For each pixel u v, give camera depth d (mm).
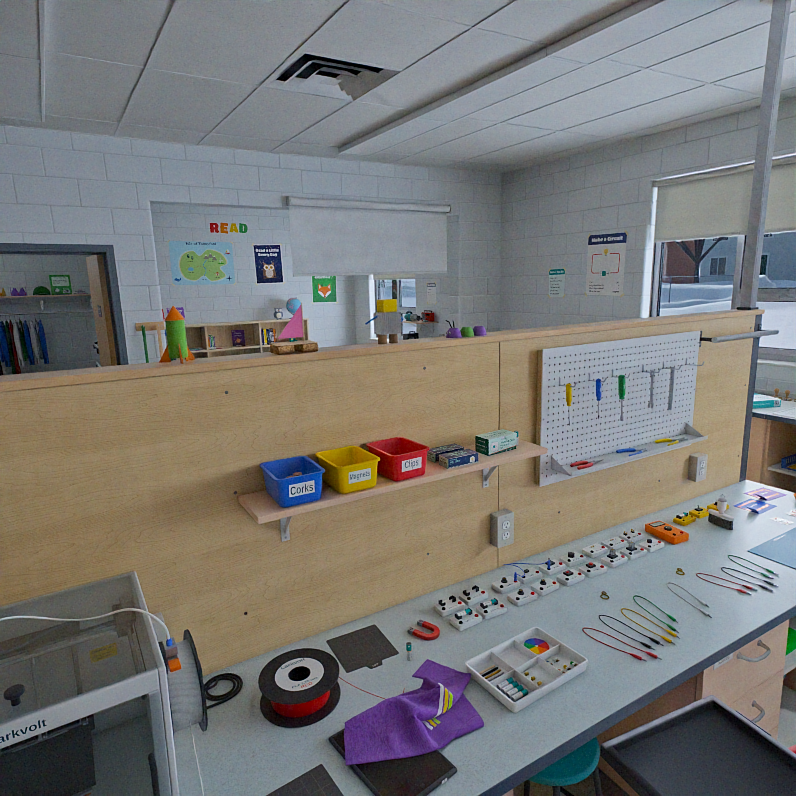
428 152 5225
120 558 1387
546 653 1564
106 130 4267
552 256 5931
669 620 1736
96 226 4482
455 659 1580
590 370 2110
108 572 1378
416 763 1240
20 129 4155
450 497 1896
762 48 3047
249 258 8865
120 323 4660
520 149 5216
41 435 1261
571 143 5046
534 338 1979
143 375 1342
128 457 1359
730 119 4302
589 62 3002
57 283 7500
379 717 1353
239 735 1342
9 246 4213
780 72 2503
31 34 2535
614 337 2195
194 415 1422
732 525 2320
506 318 6646
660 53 3050
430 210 5950
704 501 2615
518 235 6313
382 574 1801
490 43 2836
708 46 2973
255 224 8832
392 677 1516
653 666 1538
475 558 2000
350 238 5590
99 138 4405
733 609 1787
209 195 4869
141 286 4712
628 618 1748
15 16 2370
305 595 1669
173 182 4712
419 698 1409
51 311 7645
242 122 4108
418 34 2707
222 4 2382
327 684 1402
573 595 1878
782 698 2305
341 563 1715
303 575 1655
